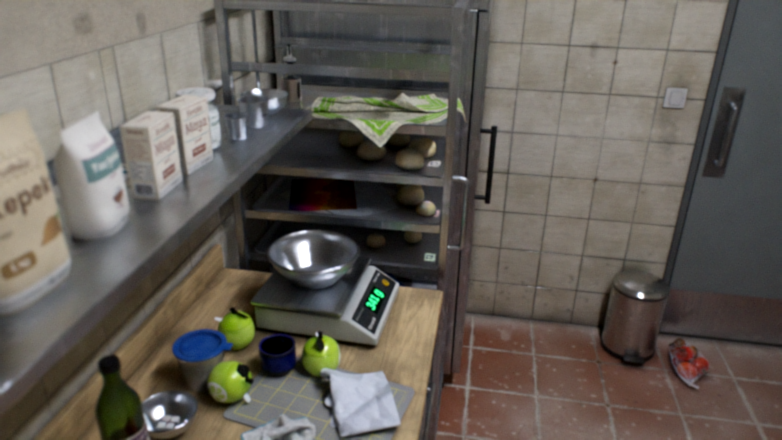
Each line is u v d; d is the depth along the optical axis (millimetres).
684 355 2803
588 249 3022
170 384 1413
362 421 1273
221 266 1886
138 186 1057
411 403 1370
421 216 1932
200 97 1193
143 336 1471
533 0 2599
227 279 1841
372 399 1335
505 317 3254
